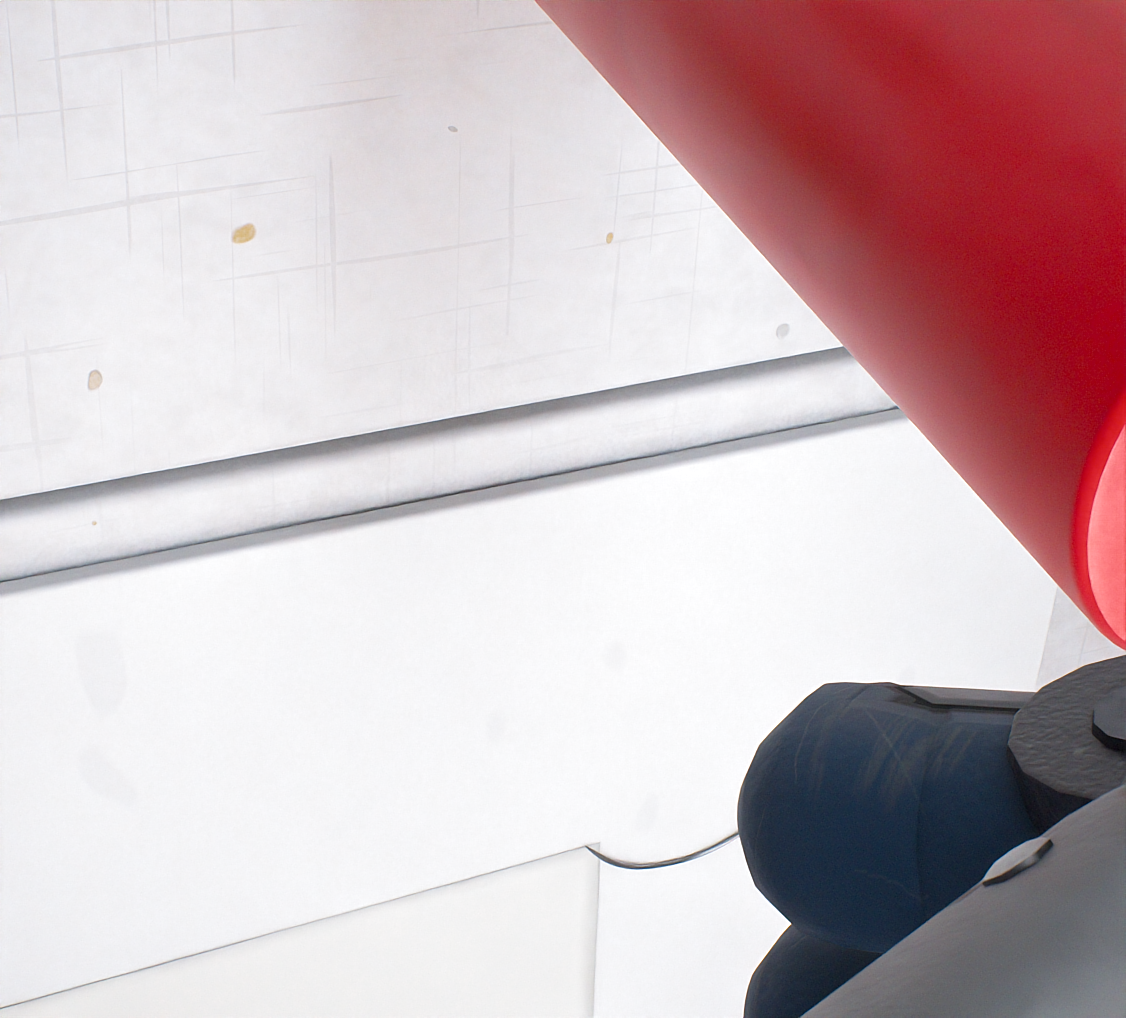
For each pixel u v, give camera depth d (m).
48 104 0.387
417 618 0.472
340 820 0.496
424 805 0.503
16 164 0.391
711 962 0.569
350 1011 0.530
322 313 0.430
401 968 0.528
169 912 0.492
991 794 0.101
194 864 0.487
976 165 0.240
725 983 0.576
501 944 0.536
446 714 0.490
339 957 0.519
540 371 0.457
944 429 0.247
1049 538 0.231
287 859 0.496
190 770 0.472
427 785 0.500
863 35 0.259
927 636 0.533
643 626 0.498
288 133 0.407
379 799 0.497
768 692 0.524
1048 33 0.245
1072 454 0.223
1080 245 0.227
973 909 0.064
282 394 0.437
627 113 0.431
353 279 0.429
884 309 0.251
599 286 0.451
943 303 0.240
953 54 0.249
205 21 0.390
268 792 0.484
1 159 0.390
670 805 0.532
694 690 0.514
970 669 0.545
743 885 0.558
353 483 0.455
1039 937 0.059
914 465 0.501
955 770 0.102
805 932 0.109
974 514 0.517
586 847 0.528
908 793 0.103
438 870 0.515
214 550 0.446
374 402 0.446
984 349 0.235
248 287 0.421
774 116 0.268
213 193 0.408
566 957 0.547
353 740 0.484
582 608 0.488
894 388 0.257
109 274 0.409
